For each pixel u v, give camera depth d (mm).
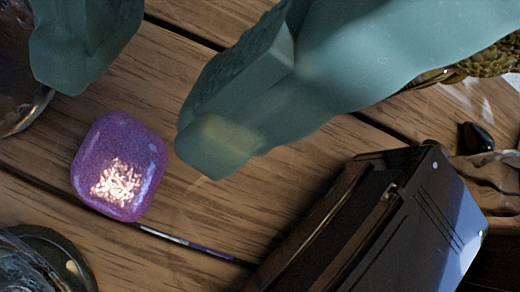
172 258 178
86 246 165
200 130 75
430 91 244
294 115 71
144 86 183
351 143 217
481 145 225
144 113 181
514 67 136
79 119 170
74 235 163
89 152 135
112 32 78
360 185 172
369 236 132
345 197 173
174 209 181
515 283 187
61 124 167
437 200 145
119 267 169
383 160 174
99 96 175
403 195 136
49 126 165
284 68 59
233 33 202
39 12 68
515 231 200
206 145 75
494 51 126
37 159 161
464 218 150
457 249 147
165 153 153
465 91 257
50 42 67
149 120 182
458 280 146
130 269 170
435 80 165
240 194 193
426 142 163
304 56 58
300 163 205
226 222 188
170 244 180
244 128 78
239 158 78
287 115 71
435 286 136
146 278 172
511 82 1551
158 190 179
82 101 172
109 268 167
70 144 168
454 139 247
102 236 168
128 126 143
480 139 226
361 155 201
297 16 64
